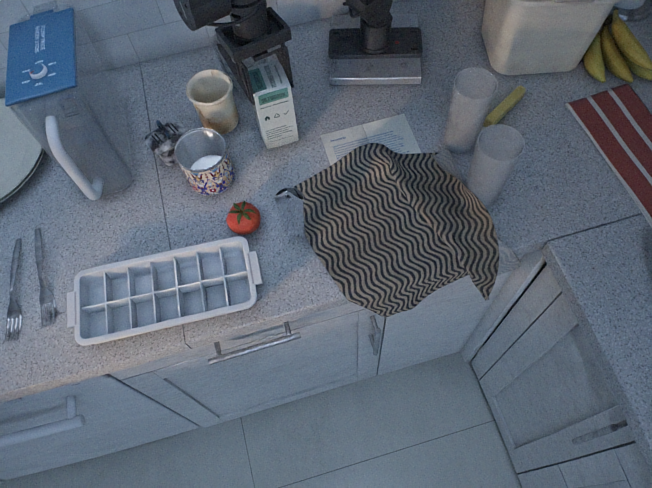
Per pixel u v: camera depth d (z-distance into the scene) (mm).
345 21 1101
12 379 806
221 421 1530
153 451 1617
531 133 973
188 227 915
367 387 1675
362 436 1611
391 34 1056
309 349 1189
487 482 1538
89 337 822
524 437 1343
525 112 996
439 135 981
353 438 1609
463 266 866
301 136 994
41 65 752
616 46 1024
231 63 863
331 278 860
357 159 944
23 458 1314
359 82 1038
